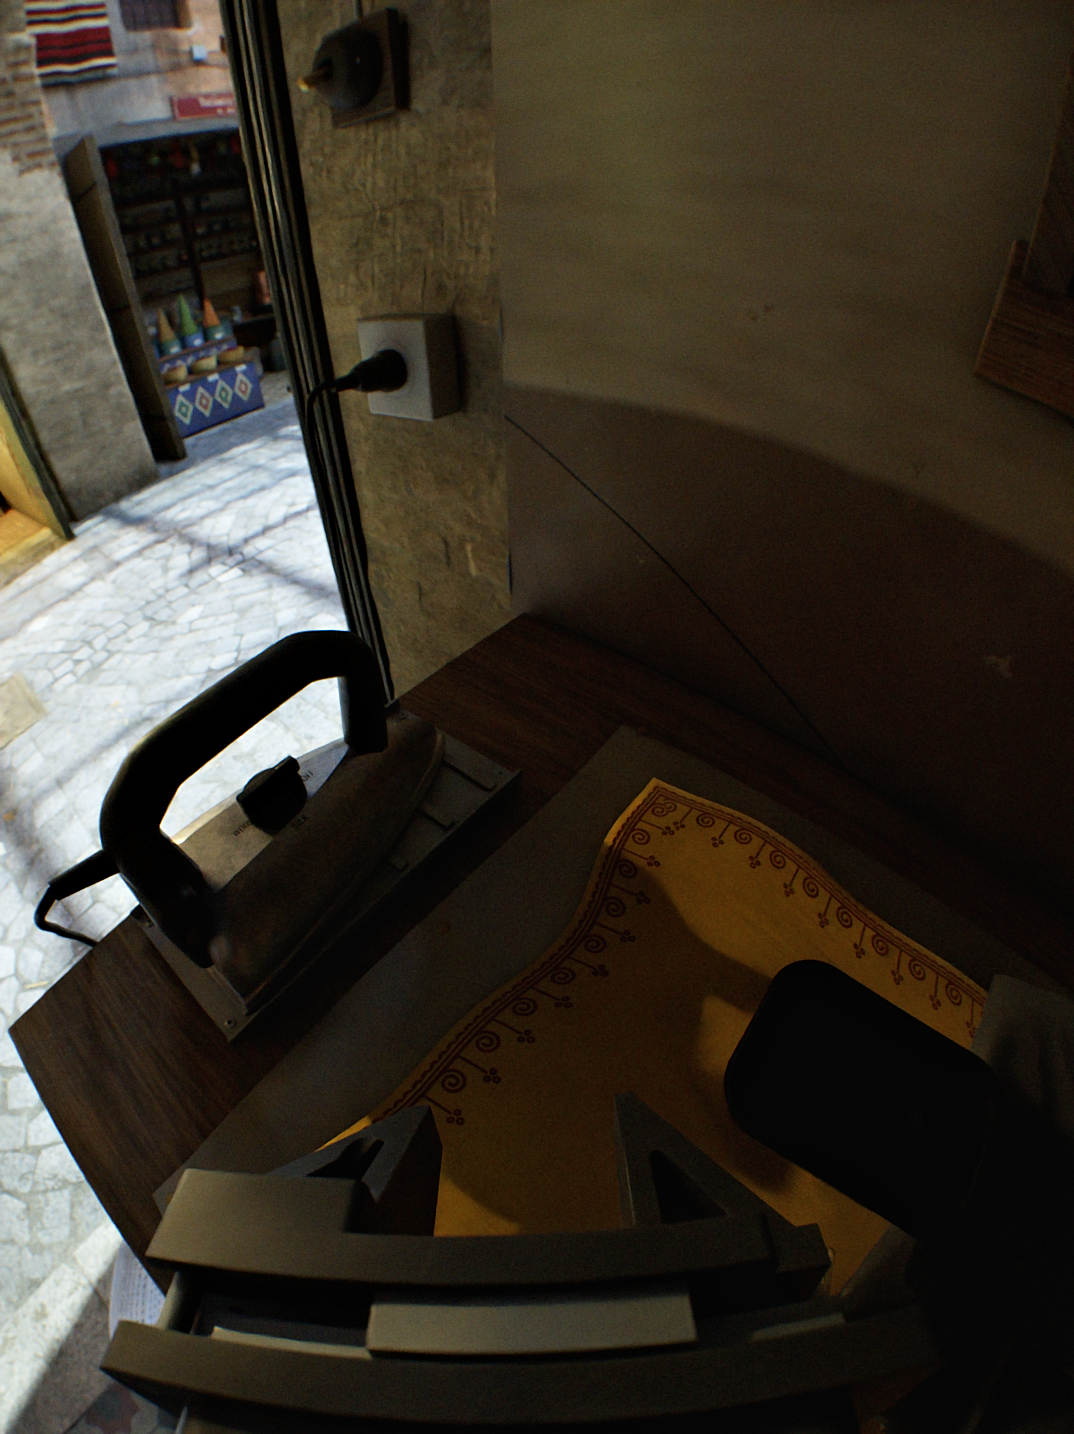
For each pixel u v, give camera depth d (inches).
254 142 13.77
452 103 8.47
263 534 98.81
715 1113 10.97
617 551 16.96
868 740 15.47
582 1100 11.24
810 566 13.25
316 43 7.98
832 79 4.85
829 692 15.39
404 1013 12.51
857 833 15.26
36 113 46.98
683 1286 2.45
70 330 87.14
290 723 66.90
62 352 89.11
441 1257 2.64
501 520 19.03
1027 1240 8.00
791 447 11.39
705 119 6.63
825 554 12.75
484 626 23.76
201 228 145.55
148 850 9.75
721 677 17.72
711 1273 2.46
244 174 140.83
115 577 95.14
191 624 81.74
